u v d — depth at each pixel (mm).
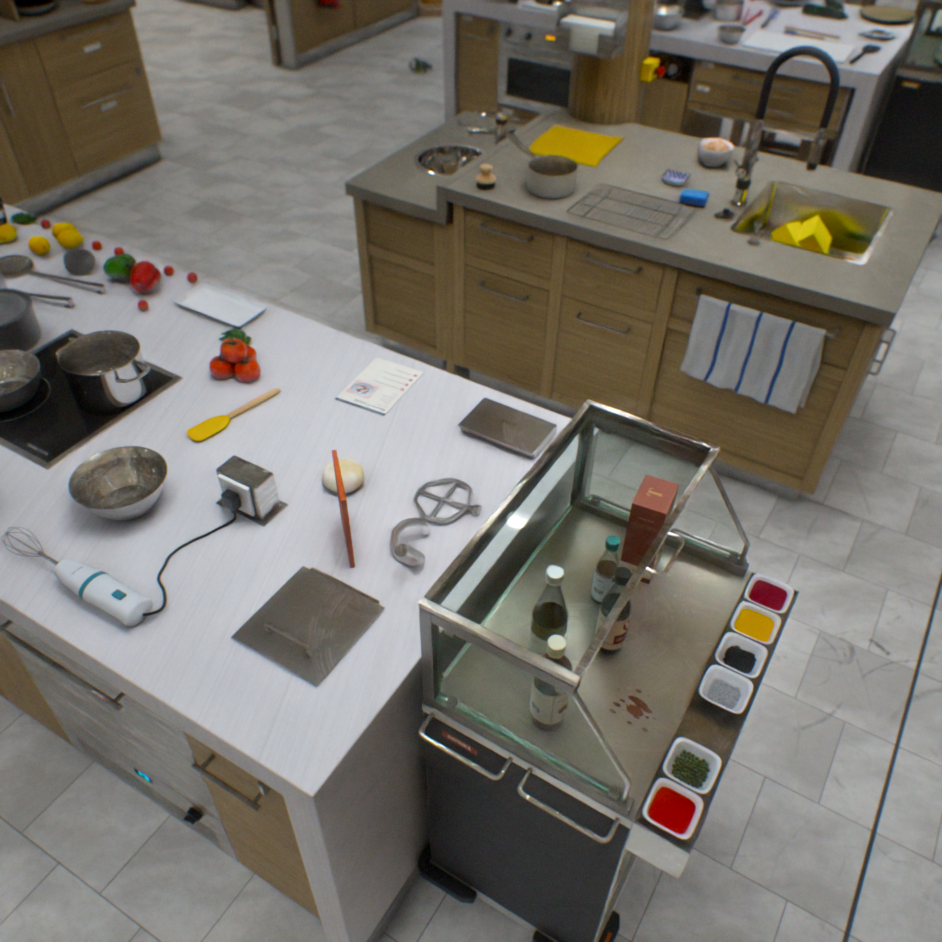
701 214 2990
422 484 1942
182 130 5728
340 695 1536
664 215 2982
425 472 1972
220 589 1711
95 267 2621
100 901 2148
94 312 2439
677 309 2953
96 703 1911
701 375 2984
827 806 2356
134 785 2224
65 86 4602
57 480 1934
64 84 4599
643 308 3008
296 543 1803
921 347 3989
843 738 2508
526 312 3296
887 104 4366
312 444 2038
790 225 2977
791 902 2170
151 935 2092
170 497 1899
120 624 1646
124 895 2159
